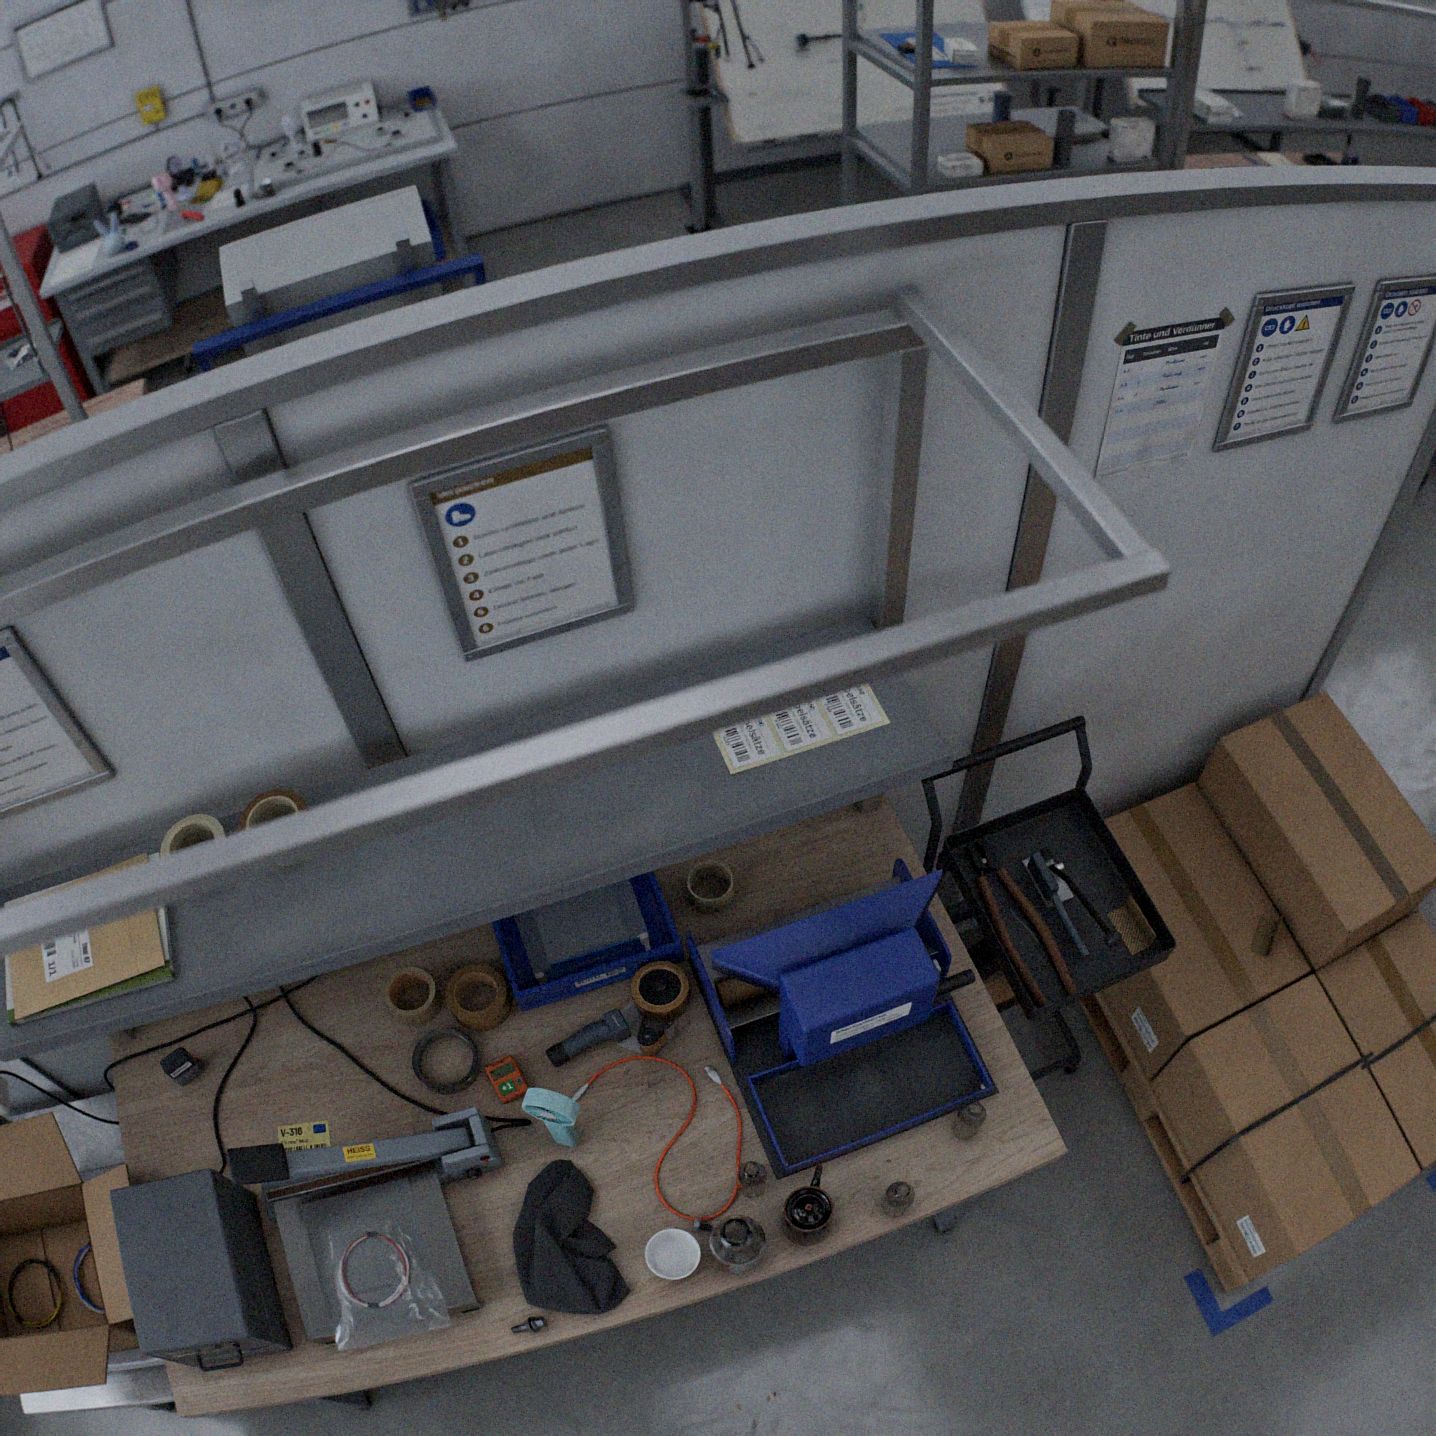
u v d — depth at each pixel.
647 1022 1.928
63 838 1.547
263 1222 1.710
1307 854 2.320
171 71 4.018
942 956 1.872
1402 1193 2.376
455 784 0.888
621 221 5.352
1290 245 1.463
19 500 1.093
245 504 1.161
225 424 1.144
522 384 1.267
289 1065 1.893
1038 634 2.040
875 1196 1.719
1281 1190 2.049
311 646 1.445
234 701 1.479
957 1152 1.755
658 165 5.397
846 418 1.480
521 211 5.351
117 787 1.513
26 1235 1.821
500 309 1.167
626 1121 1.821
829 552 1.676
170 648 1.364
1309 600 2.336
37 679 1.293
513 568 1.477
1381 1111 2.120
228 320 4.707
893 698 1.664
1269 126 3.095
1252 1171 2.105
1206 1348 2.220
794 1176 1.749
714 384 1.270
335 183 4.109
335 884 1.519
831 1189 1.732
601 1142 1.800
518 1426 2.229
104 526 1.183
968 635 0.958
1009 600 0.975
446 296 1.185
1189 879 2.528
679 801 1.576
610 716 0.920
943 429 1.554
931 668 2.003
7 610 1.123
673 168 5.440
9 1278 1.750
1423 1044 2.200
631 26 4.704
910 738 1.620
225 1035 1.929
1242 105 3.192
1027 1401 2.201
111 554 1.134
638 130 5.194
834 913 1.712
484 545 1.429
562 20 4.567
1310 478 1.963
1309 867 2.300
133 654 1.345
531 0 4.428
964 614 0.967
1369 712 3.321
